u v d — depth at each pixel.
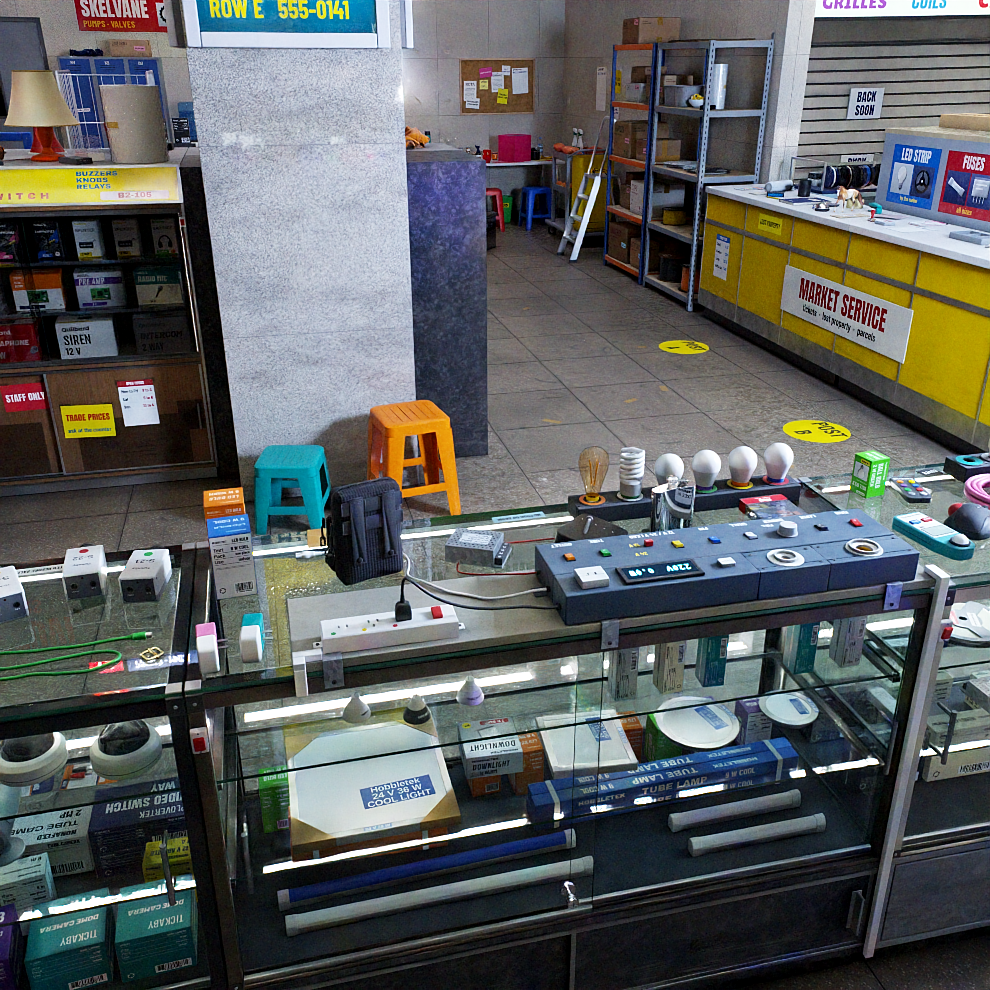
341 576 1.709
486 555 1.777
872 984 2.080
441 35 10.940
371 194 3.939
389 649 1.506
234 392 4.128
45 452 4.342
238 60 3.640
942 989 2.072
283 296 4.017
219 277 3.928
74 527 4.107
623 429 5.162
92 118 10.052
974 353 4.590
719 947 1.967
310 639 1.534
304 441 4.287
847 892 1.992
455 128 11.365
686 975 1.977
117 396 4.302
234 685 1.459
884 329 5.216
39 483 4.407
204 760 1.497
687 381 5.924
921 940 2.150
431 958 1.780
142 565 1.692
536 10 11.073
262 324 4.042
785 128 7.023
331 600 1.644
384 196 3.954
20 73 4.022
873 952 2.053
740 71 7.405
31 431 4.292
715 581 1.601
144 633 1.566
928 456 4.788
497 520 1.967
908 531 1.884
